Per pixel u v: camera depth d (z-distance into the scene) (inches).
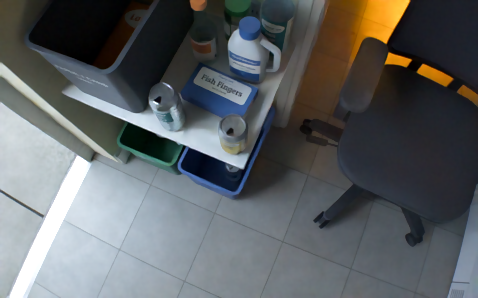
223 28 37.63
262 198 56.81
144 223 55.89
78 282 52.89
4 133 61.47
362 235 54.43
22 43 28.48
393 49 43.66
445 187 39.31
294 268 53.13
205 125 34.03
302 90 62.86
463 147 40.76
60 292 52.34
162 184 57.91
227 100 33.27
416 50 42.82
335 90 62.74
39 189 57.87
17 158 59.80
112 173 58.69
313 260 53.44
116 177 58.45
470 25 36.30
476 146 40.60
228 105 33.10
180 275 53.17
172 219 56.02
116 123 51.97
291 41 36.77
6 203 57.12
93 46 35.32
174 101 28.89
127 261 53.96
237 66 33.09
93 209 56.74
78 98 35.35
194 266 53.58
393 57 64.83
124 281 52.94
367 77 35.80
